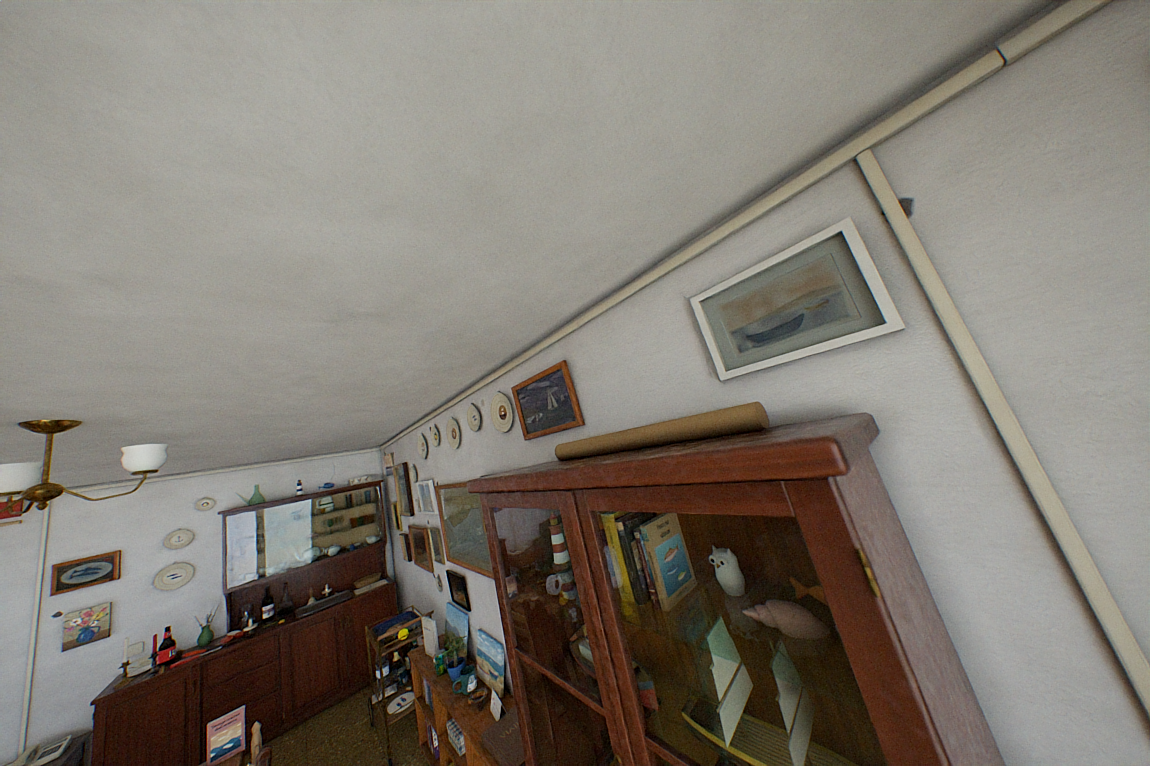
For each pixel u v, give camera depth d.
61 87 0.324
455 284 0.810
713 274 0.792
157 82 0.335
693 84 0.445
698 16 0.371
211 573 2.805
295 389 1.335
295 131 0.404
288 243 0.577
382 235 0.602
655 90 0.443
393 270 0.709
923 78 0.506
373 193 0.512
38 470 1.215
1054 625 0.452
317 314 0.819
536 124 0.456
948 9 0.416
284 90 0.362
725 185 0.654
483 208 0.587
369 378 1.384
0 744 2.056
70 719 2.221
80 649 2.322
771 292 0.686
